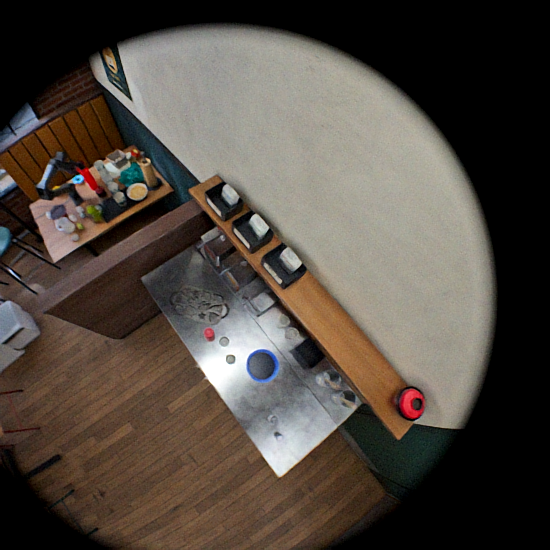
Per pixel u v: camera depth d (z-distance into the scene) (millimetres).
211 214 1076
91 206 1721
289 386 1296
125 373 2186
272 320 1399
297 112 573
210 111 876
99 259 1331
